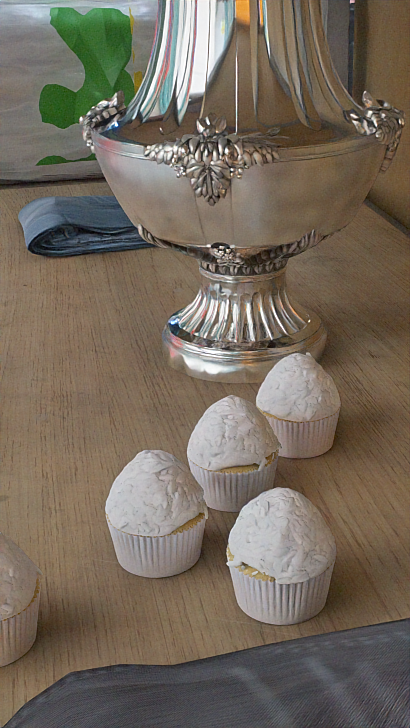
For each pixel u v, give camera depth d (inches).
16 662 21.23
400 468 28.16
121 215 48.66
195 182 29.05
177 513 23.18
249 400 32.39
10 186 73.50
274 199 29.62
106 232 47.20
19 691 20.43
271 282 34.02
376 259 45.16
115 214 48.73
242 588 22.05
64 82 70.52
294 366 28.33
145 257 46.42
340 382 33.44
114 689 15.84
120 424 31.12
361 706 14.86
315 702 14.95
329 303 40.24
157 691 15.63
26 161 72.14
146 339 37.36
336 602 22.77
